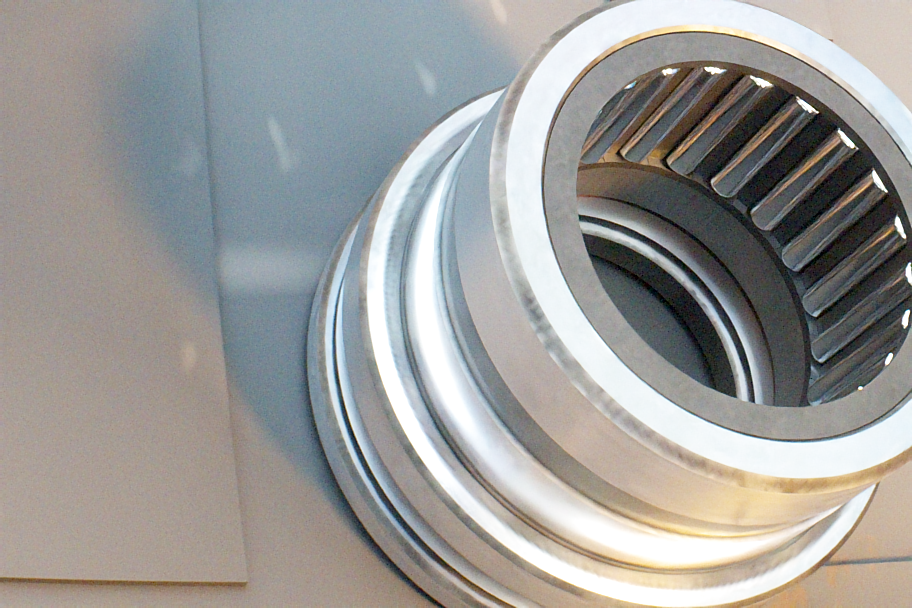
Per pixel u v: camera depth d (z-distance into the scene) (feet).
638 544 0.433
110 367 0.450
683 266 0.532
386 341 0.445
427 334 0.438
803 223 0.496
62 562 0.419
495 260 0.408
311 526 0.459
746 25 0.467
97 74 0.488
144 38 0.500
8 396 0.433
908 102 0.623
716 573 0.456
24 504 0.422
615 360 0.403
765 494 0.408
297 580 0.450
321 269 0.496
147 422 0.448
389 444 0.440
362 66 0.534
